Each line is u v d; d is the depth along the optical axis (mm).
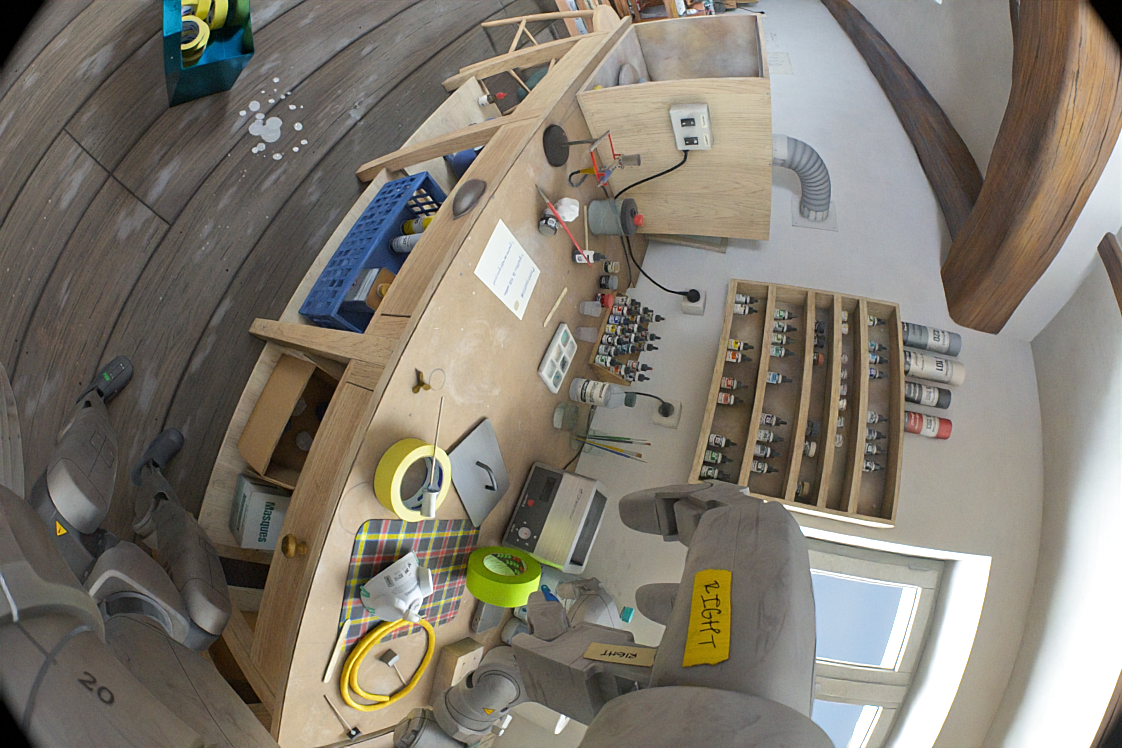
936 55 684
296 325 685
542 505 714
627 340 982
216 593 320
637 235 1117
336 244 882
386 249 1021
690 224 915
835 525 694
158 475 501
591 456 991
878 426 732
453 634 614
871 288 871
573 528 674
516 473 732
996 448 559
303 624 338
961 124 669
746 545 91
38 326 265
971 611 466
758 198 750
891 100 1072
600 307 955
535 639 110
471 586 574
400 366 447
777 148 862
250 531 661
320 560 365
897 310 750
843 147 1109
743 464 772
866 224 951
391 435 449
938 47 648
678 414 913
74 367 378
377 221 850
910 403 717
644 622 764
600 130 737
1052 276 387
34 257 217
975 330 684
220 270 719
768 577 76
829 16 1695
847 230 971
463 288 521
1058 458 400
